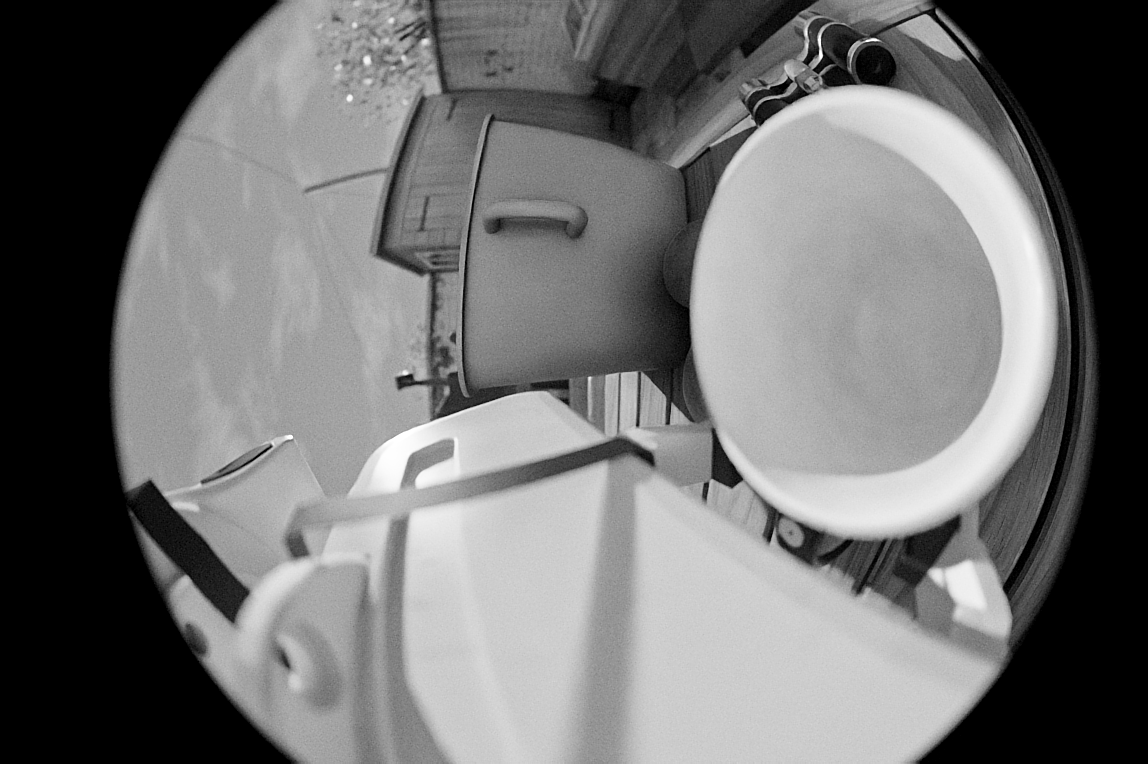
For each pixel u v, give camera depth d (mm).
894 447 54
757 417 71
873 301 83
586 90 1807
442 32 793
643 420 349
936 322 56
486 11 717
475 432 79
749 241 73
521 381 210
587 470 54
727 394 74
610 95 1881
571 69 1515
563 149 183
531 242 186
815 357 91
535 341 196
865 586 446
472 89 1574
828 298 90
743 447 63
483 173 165
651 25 686
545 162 180
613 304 214
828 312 92
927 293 58
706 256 74
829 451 61
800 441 66
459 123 1618
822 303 91
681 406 265
